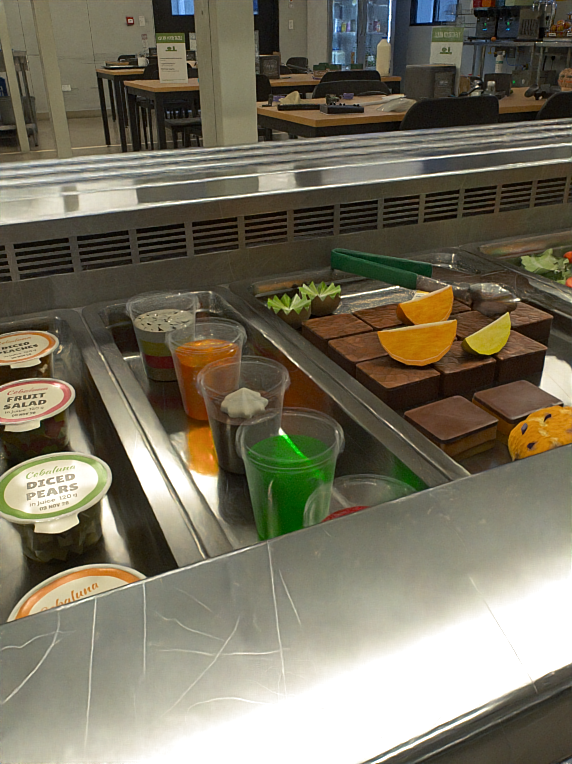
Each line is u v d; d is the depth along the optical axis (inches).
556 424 16.56
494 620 8.02
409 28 408.47
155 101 162.84
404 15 410.22
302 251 32.02
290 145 42.31
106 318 28.26
